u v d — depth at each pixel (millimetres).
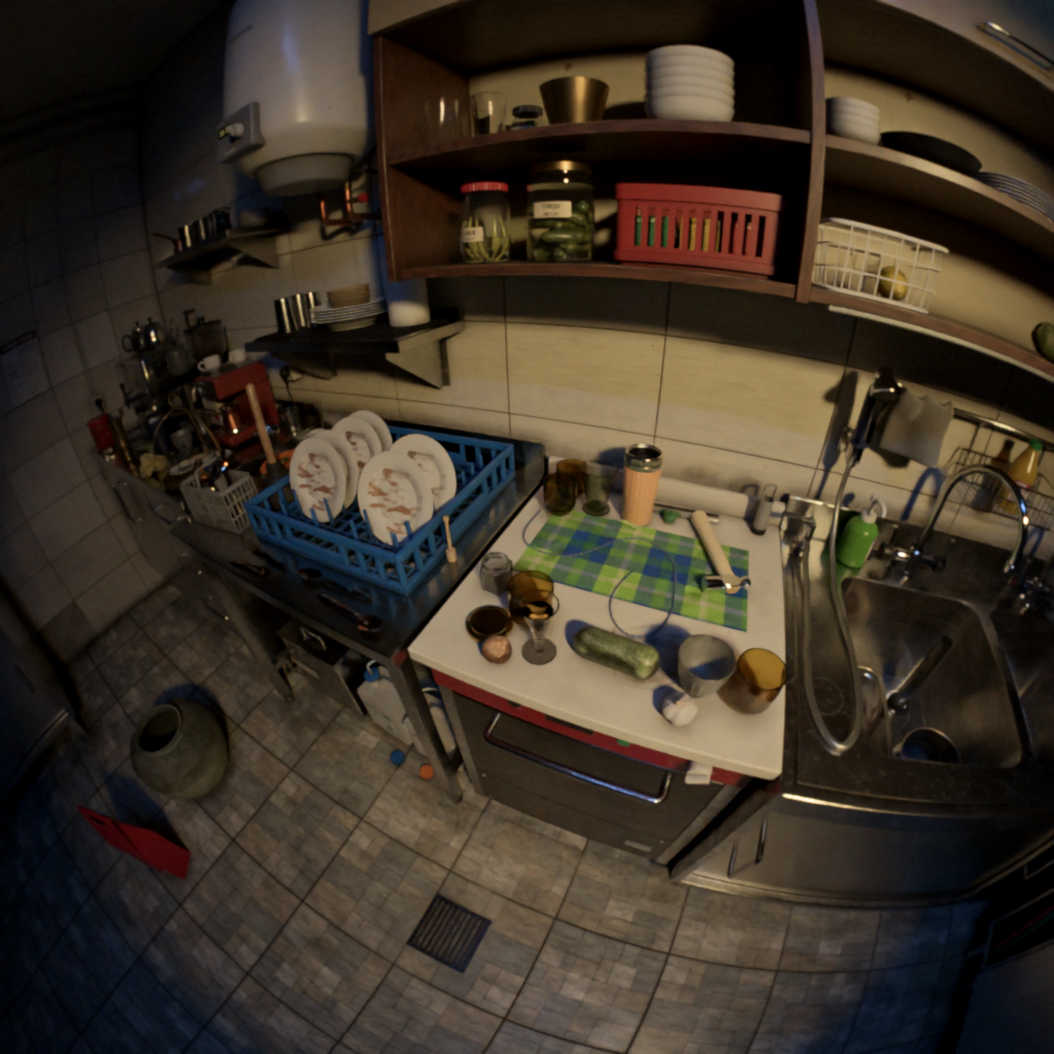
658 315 875
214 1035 338
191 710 1108
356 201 861
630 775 692
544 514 1027
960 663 687
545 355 1034
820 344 758
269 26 435
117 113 903
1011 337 534
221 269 1330
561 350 1010
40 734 879
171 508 1139
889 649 850
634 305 884
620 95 644
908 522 811
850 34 309
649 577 834
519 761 844
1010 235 393
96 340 1370
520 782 919
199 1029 330
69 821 771
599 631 662
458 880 974
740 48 491
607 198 777
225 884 837
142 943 523
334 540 800
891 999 401
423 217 755
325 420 1443
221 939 673
